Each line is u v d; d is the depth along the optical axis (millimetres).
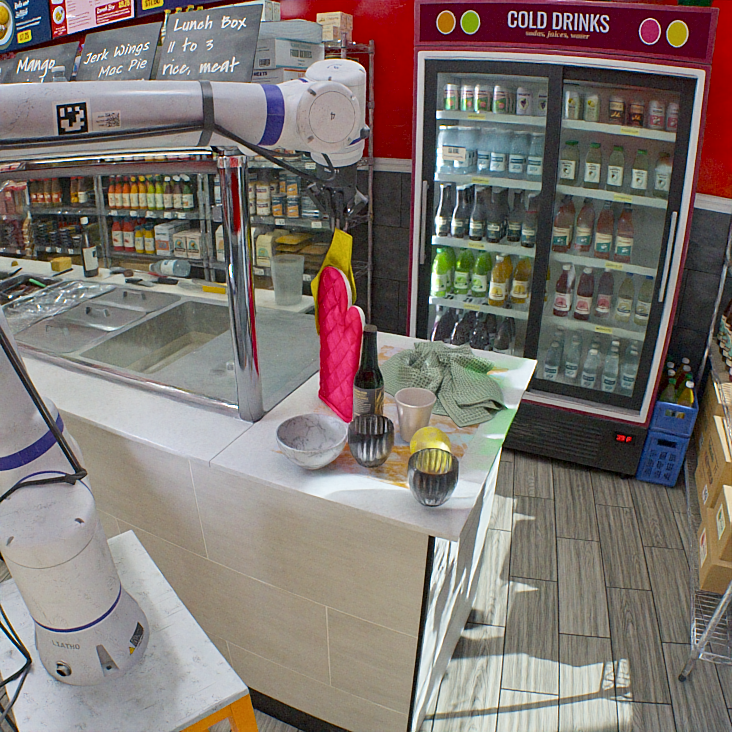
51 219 4309
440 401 1256
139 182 3518
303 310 1843
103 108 593
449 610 1397
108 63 1209
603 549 2108
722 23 2009
